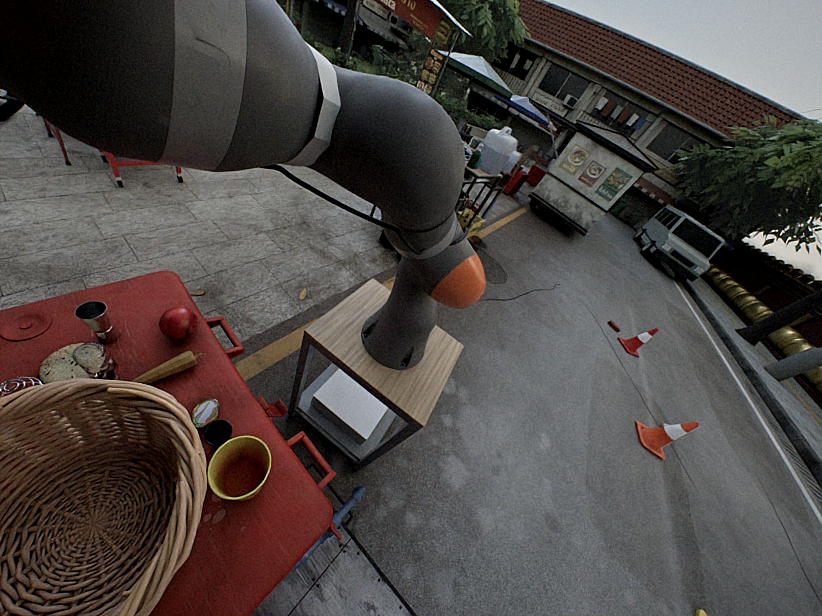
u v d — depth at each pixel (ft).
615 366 9.746
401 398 2.566
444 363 3.086
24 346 1.332
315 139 0.802
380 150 0.779
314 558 2.471
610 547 4.793
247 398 1.666
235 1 0.395
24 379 1.244
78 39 0.307
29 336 1.366
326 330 2.768
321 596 2.296
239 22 0.406
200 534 1.157
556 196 19.080
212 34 0.384
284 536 1.276
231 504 1.279
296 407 4.108
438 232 1.320
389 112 0.754
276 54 0.470
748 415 11.914
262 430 1.574
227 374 1.711
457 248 1.661
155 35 0.339
